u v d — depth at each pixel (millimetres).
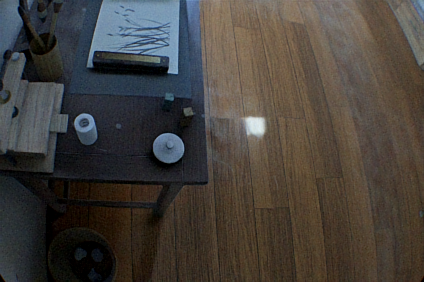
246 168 1579
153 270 1264
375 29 2494
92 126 598
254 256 1404
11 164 564
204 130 745
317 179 1664
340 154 1777
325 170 1701
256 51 1924
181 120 714
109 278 1076
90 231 1009
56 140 639
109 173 644
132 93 731
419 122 2155
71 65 721
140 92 738
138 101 730
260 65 1883
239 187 1527
